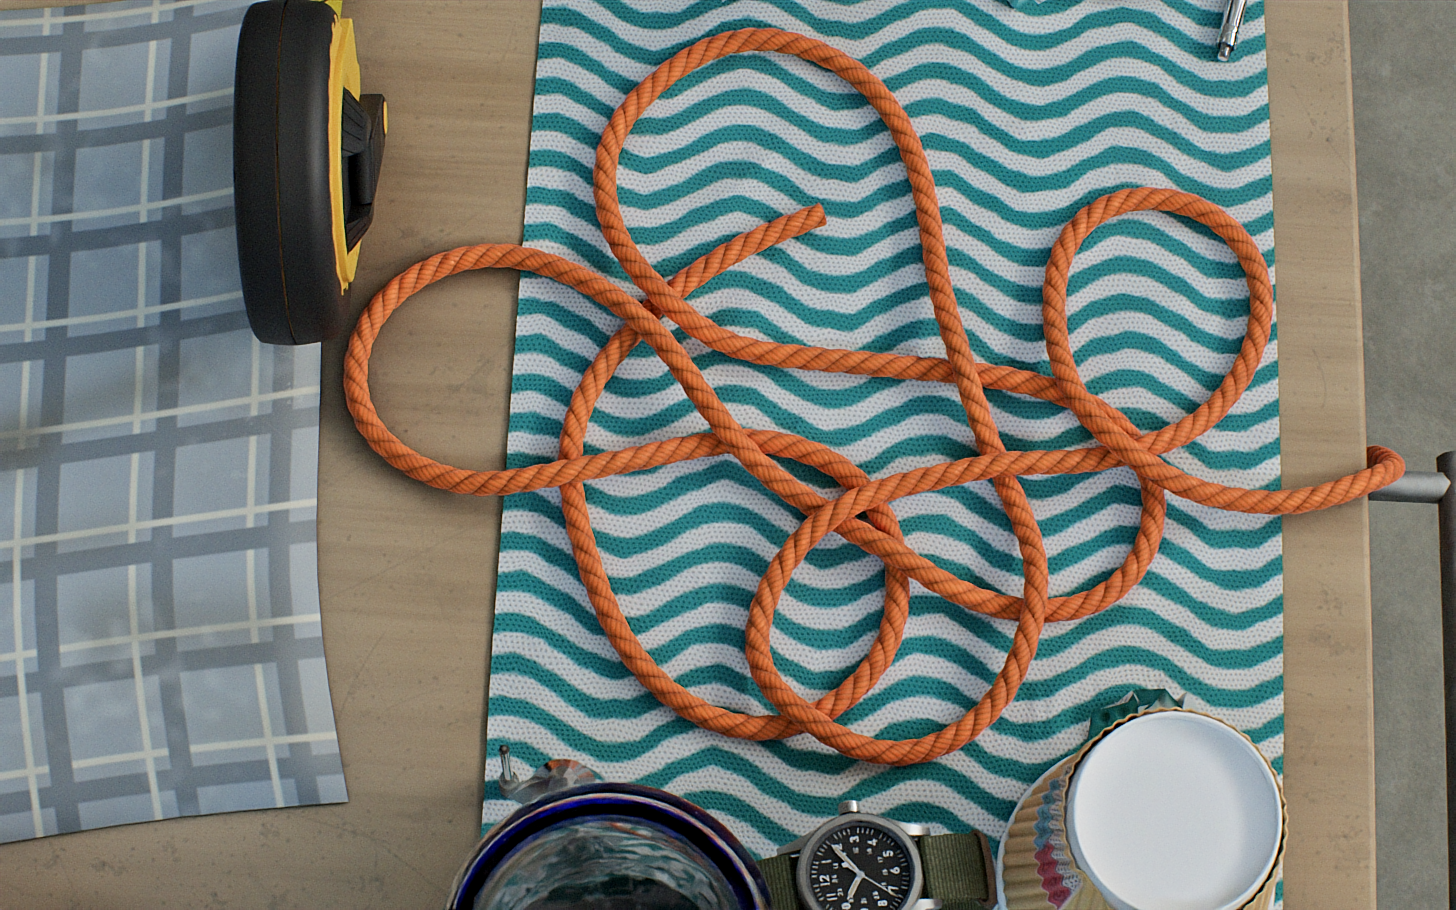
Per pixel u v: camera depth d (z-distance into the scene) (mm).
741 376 1027
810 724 969
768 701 987
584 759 978
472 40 1071
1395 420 1919
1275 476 1020
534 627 993
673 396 1024
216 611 992
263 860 964
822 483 1014
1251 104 1070
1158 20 1080
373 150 993
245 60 944
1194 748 906
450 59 1068
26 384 1018
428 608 996
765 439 1011
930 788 978
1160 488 1009
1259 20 1082
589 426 1018
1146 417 1026
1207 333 1038
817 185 1053
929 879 914
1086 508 1014
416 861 966
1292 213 1056
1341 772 984
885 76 1069
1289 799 981
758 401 1024
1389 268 1957
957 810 976
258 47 947
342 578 999
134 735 976
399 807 972
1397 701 1853
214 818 968
